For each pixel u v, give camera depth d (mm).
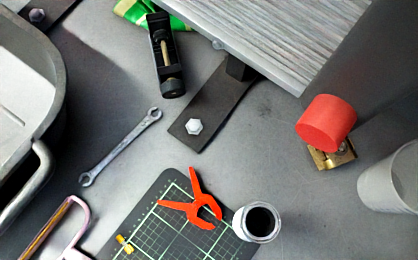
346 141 516
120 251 486
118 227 495
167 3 366
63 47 569
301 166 529
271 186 520
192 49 574
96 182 514
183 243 492
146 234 493
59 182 513
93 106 544
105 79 556
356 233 506
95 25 581
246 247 493
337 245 501
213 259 487
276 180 522
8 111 533
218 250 490
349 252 499
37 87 546
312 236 503
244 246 493
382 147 540
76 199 491
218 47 359
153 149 529
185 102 550
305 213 511
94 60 564
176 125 532
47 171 397
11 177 444
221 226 499
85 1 592
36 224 496
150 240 491
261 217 485
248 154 531
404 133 547
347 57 254
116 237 485
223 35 358
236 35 349
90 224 498
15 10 584
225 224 500
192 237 494
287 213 510
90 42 573
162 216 500
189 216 489
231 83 552
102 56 567
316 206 514
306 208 513
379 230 508
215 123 534
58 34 575
